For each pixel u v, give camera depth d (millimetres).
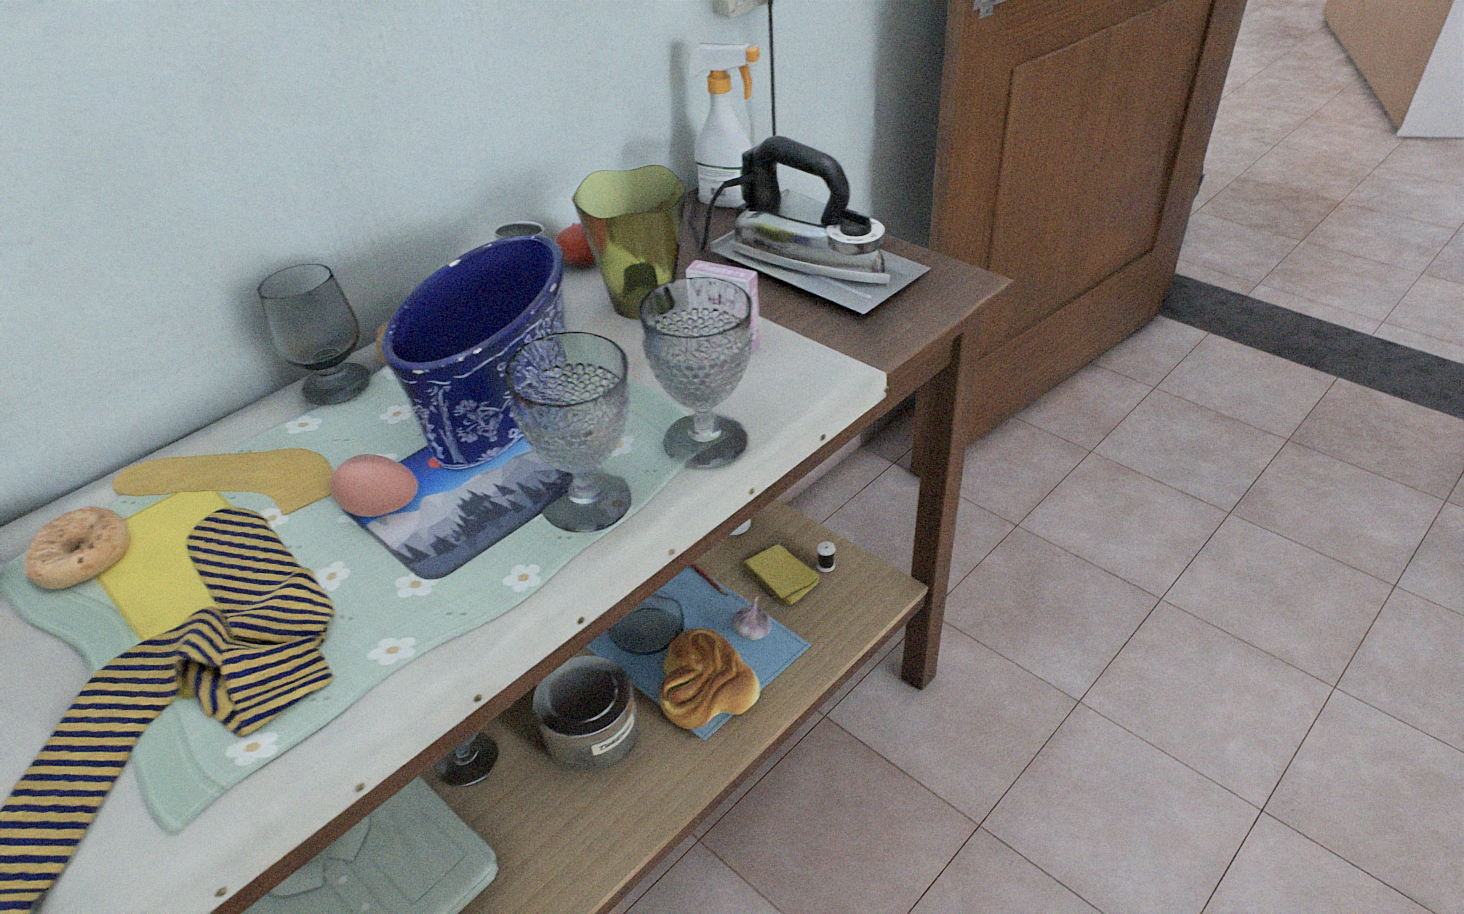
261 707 762
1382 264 2684
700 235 1368
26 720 786
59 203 903
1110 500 2045
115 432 1026
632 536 909
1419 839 1460
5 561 929
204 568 897
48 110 868
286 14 976
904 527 2021
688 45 1373
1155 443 2174
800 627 1499
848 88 1671
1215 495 2038
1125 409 2270
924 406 2000
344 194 1099
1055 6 1646
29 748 766
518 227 1160
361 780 750
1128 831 1494
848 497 2099
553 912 1184
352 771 740
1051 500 2056
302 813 720
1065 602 1844
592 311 1211
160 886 674
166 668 809
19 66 841
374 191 1124
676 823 1264
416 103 1115
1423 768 1545
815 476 2134
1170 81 2023
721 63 1303
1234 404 2261
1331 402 2246
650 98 1363
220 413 1101
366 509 909
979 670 1739
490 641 823
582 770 1326
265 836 703
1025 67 1678
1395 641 1732
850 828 1526
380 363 1150
